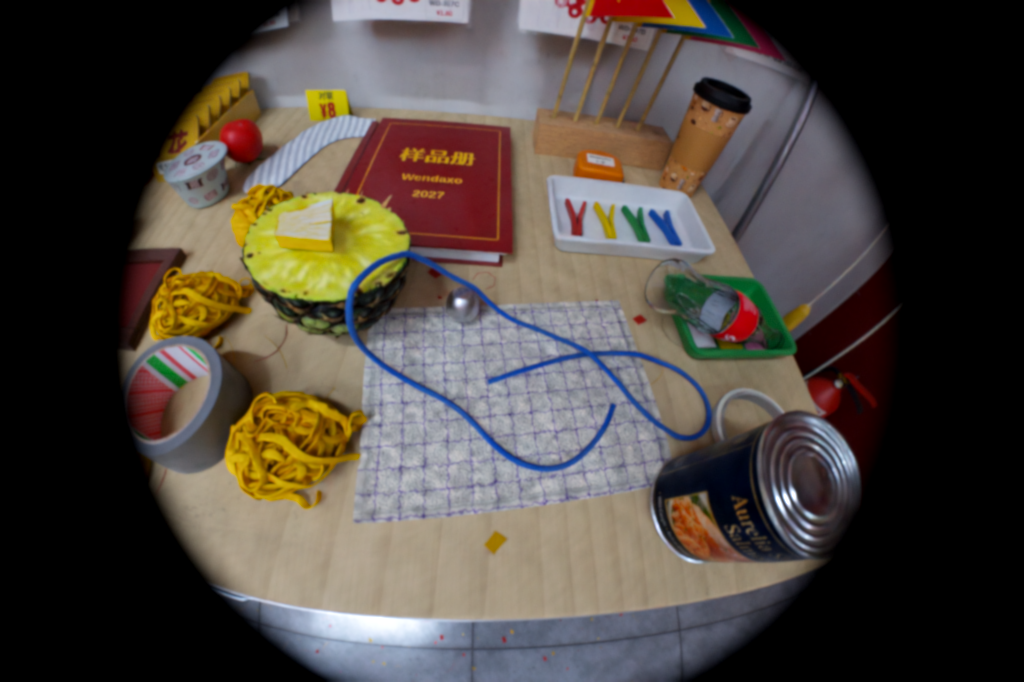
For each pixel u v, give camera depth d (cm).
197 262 34.6
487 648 80.9
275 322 31.7
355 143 50.6
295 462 21.8
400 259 26.6
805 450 17.5
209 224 38.1
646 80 54.7
